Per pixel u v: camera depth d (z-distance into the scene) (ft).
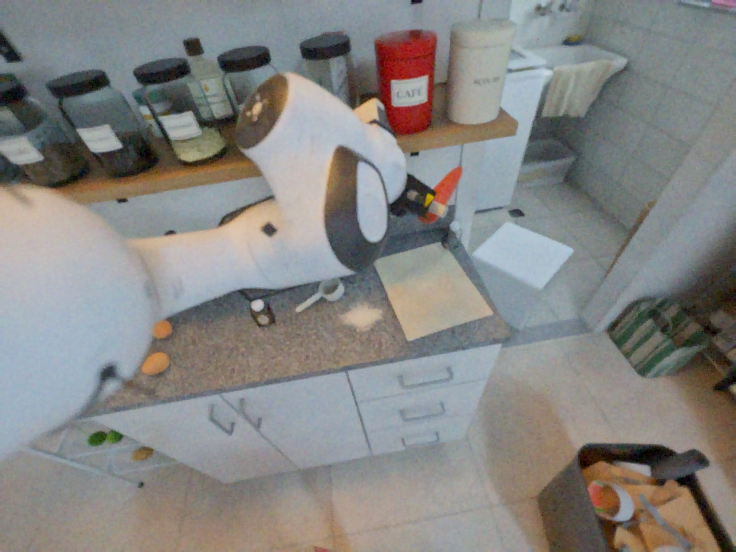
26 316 0.340
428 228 3.236
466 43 1.574
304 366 2.359
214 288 0.944
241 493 4.428
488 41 1.538
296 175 0.854
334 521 4.122
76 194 1.725
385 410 3.179
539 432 4.596
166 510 4.374
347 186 0.869
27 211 0.379
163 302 0.780
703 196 3.518
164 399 2.306
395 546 3.902
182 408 2.530
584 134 7.954
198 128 1.664
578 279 6.370
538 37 7.368
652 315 5.158
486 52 1.573
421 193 1.457
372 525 4.059
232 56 1.523
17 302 0.335
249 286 1.088
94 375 0.410
